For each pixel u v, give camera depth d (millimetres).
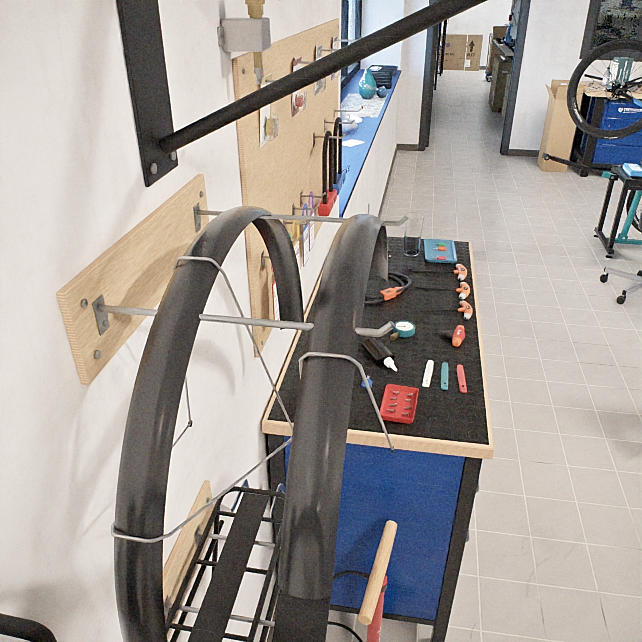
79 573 652
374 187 4289
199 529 1013
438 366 1606
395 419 1400
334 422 535
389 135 5516
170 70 772
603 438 2643
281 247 1056
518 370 3107
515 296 3820
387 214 5131
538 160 6461
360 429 1386
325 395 543
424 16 610
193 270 635
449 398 1485
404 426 1394
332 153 1814
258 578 1576
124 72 655
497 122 8369
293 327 590
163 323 594
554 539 2168
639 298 3791
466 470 1391
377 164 4382
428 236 4698
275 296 1309
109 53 620
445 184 5863
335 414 538
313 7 1630
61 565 614
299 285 1133
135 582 550
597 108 5726
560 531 2200
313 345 571
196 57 853
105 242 651
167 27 750
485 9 12594
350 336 573
